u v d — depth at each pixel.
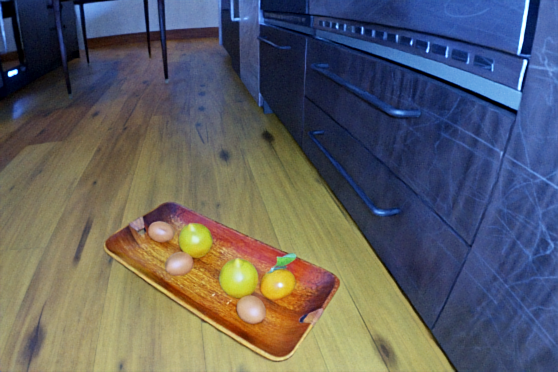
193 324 0.529
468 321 0.334
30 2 2.200
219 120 1.411
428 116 0.387
